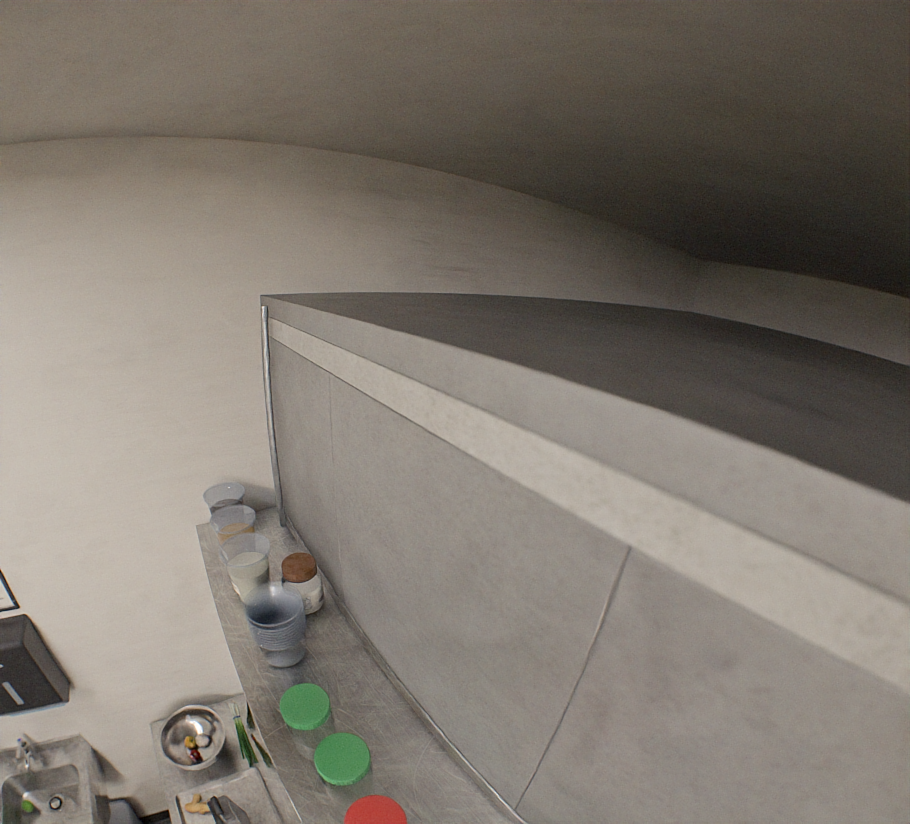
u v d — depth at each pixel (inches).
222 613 30.80
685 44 14.09
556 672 13.39
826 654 6.15
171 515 40.53
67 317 28.56
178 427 38.86
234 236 36.87
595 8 13.07
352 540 27.81
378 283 49.06
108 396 33.18
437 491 17.85
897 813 3.68
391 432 20.40
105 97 18.37
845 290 76.45
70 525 32.81
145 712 42.43
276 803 36.78
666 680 9.71
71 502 32.54
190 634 45.21
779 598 7.17
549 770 14.38
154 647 42.03
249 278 39.31
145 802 44.17
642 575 10.22
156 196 30.62
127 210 29.31
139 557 38.87
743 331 51.54
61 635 33.26
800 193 30.00
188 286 35.56
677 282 101.44
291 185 38.64
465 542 16.76
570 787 13.39
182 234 33.51
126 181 28.27
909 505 4.90
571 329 24.32
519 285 64.07
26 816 22.90
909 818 3.36
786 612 7.02
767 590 7.42
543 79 21.41
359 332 21.71
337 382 25.21
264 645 25.59
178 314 35.75
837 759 5.43
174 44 14.73
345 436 25.47
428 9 14.62
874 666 5.18
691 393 11.37
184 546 42.36
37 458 29.31
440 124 31.69
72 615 34.08
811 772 5.91
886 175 18.45
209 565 36.25
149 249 31.93
